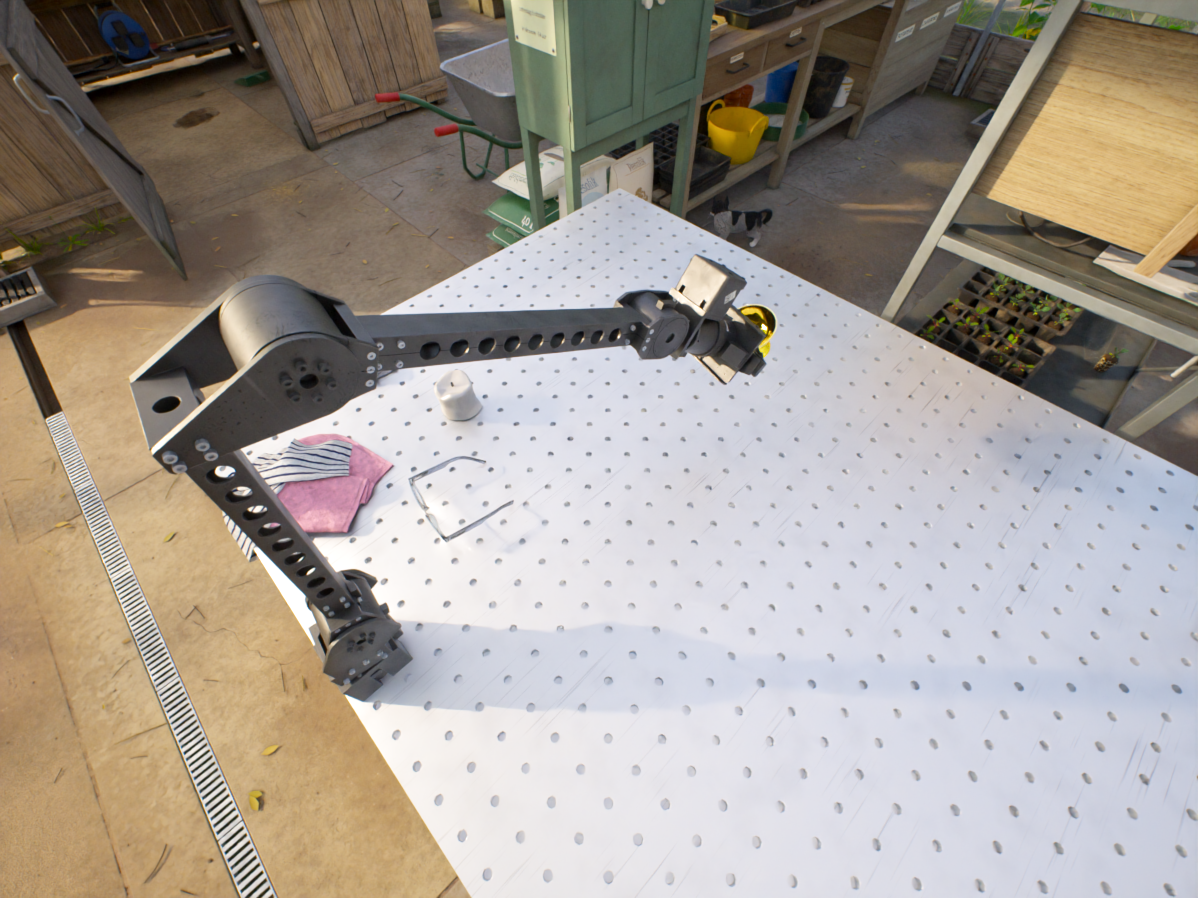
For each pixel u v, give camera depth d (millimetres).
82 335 2461
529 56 1703
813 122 3225
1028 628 749
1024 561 809
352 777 1391
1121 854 603
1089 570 799
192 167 3427
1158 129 823
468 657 738
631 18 1659
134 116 3917
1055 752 658
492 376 1062
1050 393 1389
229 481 379
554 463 933
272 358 313
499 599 787
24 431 2120
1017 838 608
